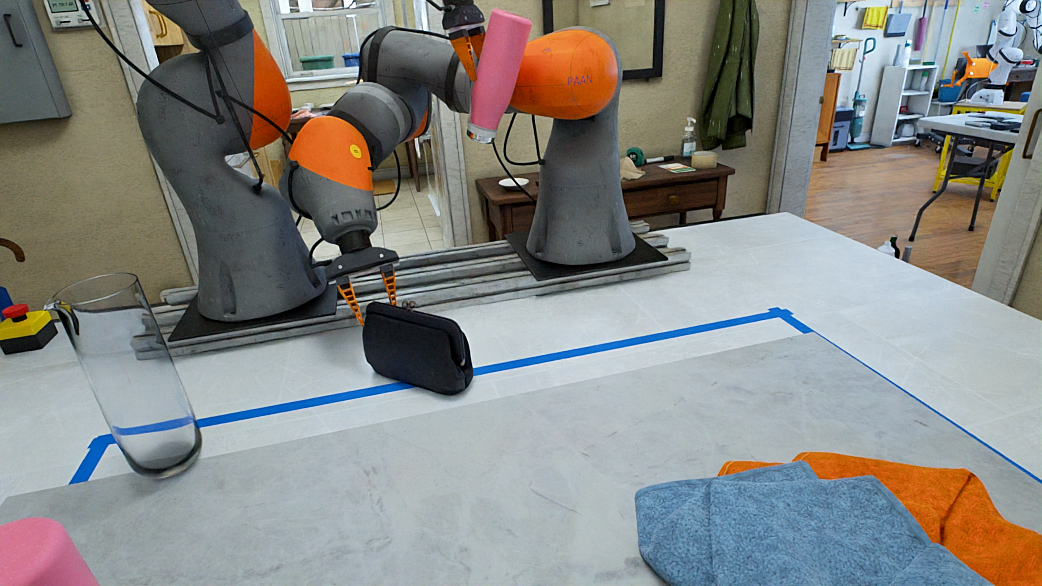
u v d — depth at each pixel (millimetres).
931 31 5747
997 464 649
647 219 2468
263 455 738
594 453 710
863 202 4208
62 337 1081
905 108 6013
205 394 877
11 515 657
